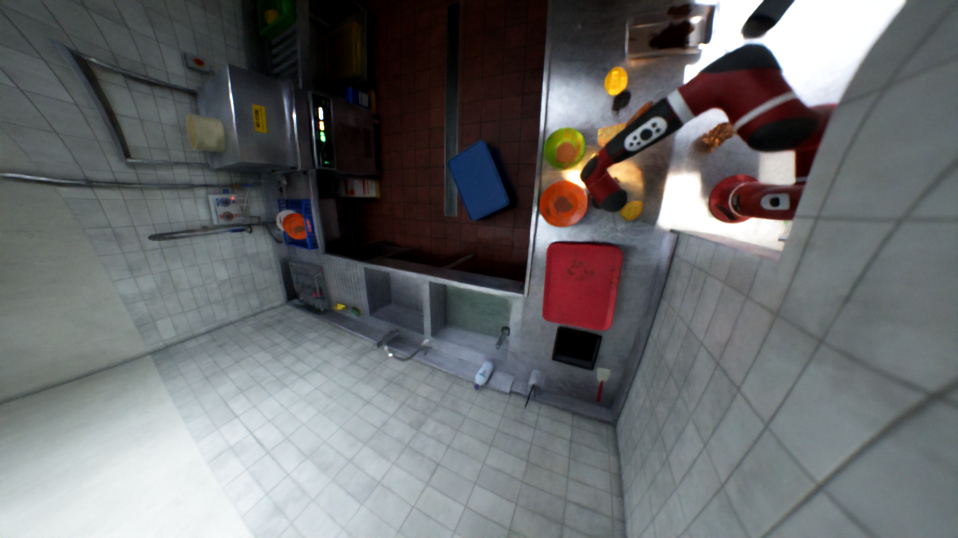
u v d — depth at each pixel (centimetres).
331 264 214.1
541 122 104.4
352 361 166.0
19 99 101.6
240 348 167.0
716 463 43.6
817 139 38.8
